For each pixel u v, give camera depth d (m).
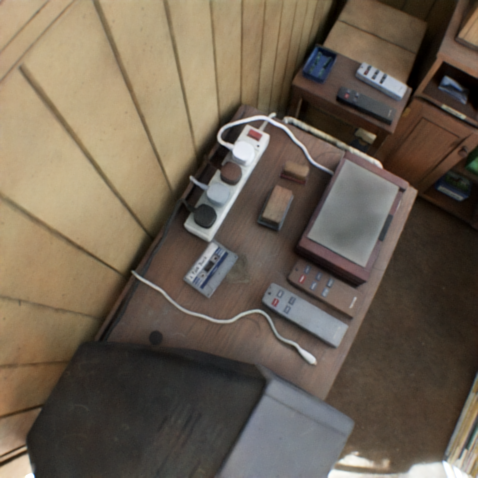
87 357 0.483
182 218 0.776
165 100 0.543
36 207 0.391
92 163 0.459
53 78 0.322
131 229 0.663
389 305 1.518
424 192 1.564
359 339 1.481
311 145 0.824
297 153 0.818
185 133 0.674
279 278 0.742
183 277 0.742
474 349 1.463
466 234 1.605
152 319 0.719
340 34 1.205
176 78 0.538
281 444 0.357
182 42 0.499
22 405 0.569
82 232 0.509
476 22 0.869
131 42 0.398
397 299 1.525
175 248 0.758
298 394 0.372
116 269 0.688
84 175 0.448
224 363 0.495
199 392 0.396
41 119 0.334
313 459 0.352
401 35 1.210
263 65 0.895
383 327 1.493
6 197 0.342
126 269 0.734
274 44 0.888
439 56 0.945
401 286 1.540
